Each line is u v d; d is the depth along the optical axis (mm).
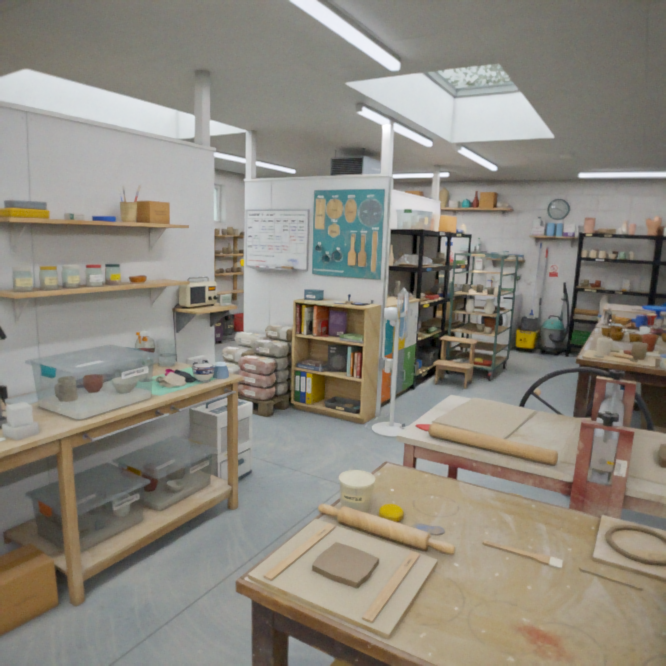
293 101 3863
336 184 4566
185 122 5446
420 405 5057
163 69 3163
